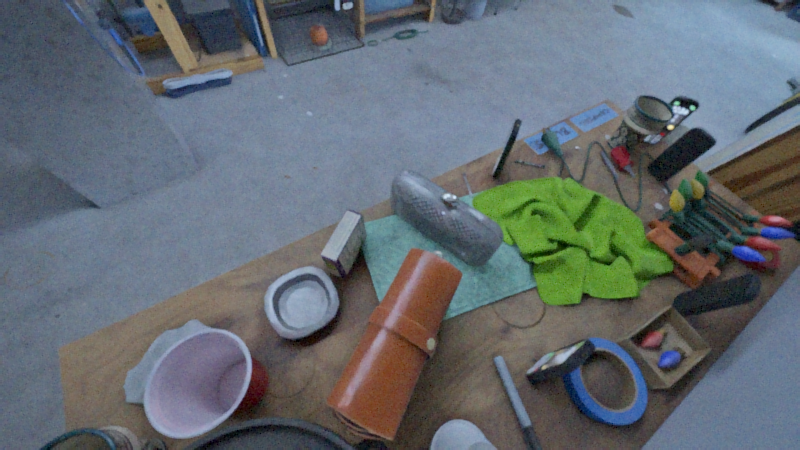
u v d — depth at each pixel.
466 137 1.922
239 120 1.810
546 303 0.500
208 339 0.329
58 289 1.239
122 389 0.387
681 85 2.474
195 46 1.956
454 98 2.109
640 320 0.501
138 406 0.380
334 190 1.619
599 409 0.406
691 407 0.421
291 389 0.404
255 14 1.905
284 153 1.715
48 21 0.922
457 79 2.225
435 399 0.414
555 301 0.501
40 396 1.057
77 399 0.377
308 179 1.639
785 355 0.397
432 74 2.227
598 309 0.503
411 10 2.435
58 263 1.291
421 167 1.759
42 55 0.966
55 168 1.209
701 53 2.782
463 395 0.420
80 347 0.406
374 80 2.126
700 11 3.258
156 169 1.457
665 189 0.657
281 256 0.498
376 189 1.648
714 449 0.337
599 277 0.523
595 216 0.591
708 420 0.380
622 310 0.507
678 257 0.526
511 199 0.594
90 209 1.430
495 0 2.929
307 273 0.467
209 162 1.634
